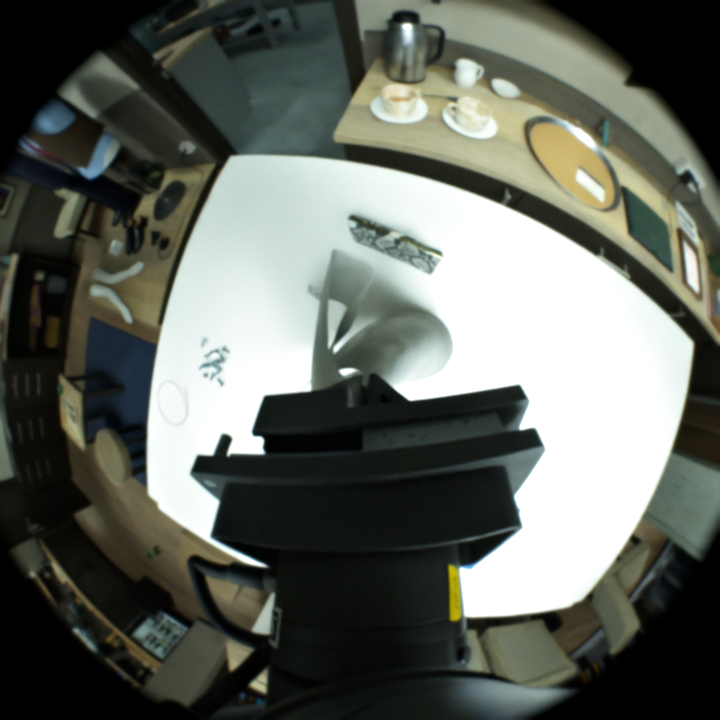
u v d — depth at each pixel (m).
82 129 0.401
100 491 1.730
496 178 0.497
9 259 0.786
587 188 0.431
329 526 0.055
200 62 0.695
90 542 1.814
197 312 0.610
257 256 0.588
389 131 0.496
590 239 0.541
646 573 1.002
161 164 1.320
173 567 1.630
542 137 0.441
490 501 0.052
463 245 0.535
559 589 0.506
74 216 1.215
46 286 1.385
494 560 0.539
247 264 0.591
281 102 1.389
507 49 0.298
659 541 1.030
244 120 1.410
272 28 1.078
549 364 0.518
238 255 0.594
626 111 0.238
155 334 1.527
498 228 0.523
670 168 0.265
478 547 0.077
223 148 1.253
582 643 1.090
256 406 0.596
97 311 1.629
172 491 0.644
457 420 0.072
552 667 0.424
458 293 0.540
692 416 0.652
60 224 1.180
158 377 0.633
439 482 0.060
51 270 1.484
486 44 0.313
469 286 0.537
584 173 0.428
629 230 0.410
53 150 0.342
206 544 1.307
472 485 0.057
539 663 0.506
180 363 0.621
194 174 1.370
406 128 0.490
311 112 1.366
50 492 1.367
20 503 0.831
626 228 0.422
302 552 0.055
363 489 0.062
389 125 0.495
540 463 0.524
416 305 0.551
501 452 0.058
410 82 0.470
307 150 1.376
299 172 0.572
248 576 0.068
